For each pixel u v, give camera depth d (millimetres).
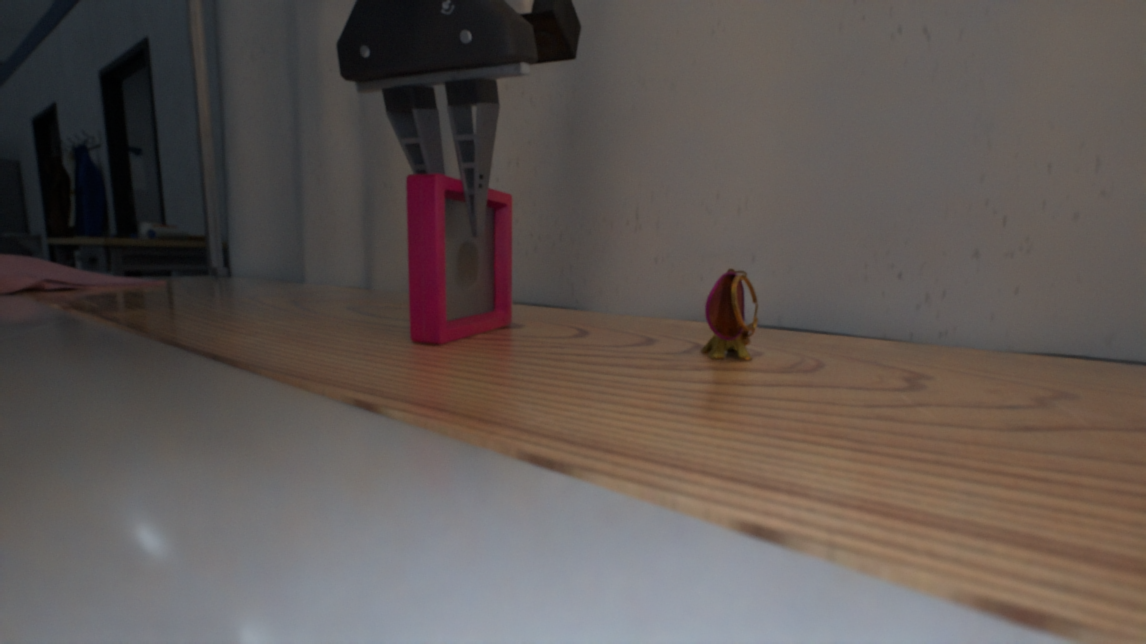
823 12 368
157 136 3207
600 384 201
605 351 271
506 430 146
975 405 184
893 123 347
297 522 100
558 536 97
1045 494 113
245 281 765
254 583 81
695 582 84
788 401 183
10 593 78
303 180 761
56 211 4439
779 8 382
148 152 5029
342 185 717
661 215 439
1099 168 293
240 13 830
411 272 274
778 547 95
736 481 116
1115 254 295
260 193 872
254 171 869
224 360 235
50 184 5350
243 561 87
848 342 320
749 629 74
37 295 491
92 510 103
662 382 207
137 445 136
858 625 75
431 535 96
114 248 2156
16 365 222
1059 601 77
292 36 756
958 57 318
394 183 639
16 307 420
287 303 471
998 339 320
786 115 390
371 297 552
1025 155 303
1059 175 300
